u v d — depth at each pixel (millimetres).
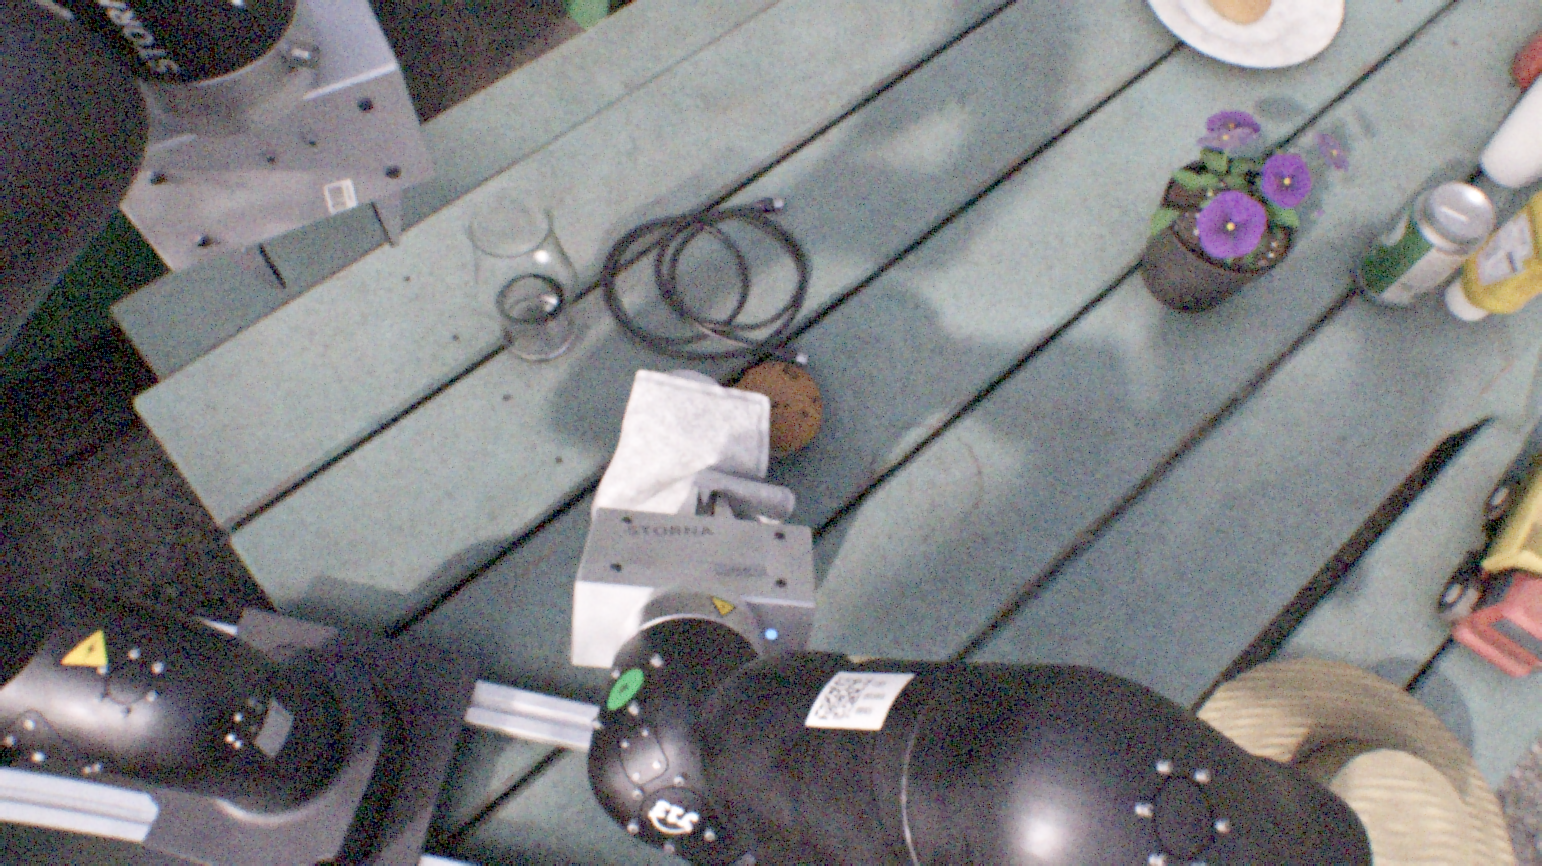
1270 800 326
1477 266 1016
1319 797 351
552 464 915
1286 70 1158
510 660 849
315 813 693
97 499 1613
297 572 862
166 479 1633
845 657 411
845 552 907
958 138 1086
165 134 441
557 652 855
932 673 363
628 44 1476
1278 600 923
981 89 1113
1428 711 1204
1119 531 935
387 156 507
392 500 892
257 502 884
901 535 917
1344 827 348
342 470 898
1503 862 1145
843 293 1010
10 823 1025
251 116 437
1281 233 968
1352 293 1475
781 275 1007
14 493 1606
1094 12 1167
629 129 1057
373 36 470
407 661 807
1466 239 942
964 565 911
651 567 583
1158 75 1140
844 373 973
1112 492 949
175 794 690
